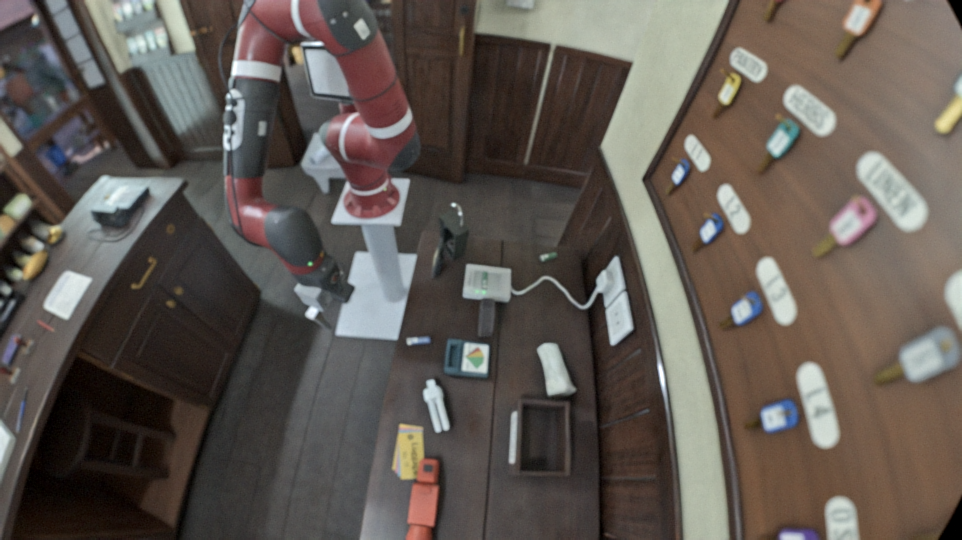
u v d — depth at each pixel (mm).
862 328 136
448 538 440
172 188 847
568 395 618
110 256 655
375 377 1370
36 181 992
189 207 939
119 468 641
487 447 548
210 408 1084
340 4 350
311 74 712
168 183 863
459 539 440
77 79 1852
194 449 970
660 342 457
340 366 1384
